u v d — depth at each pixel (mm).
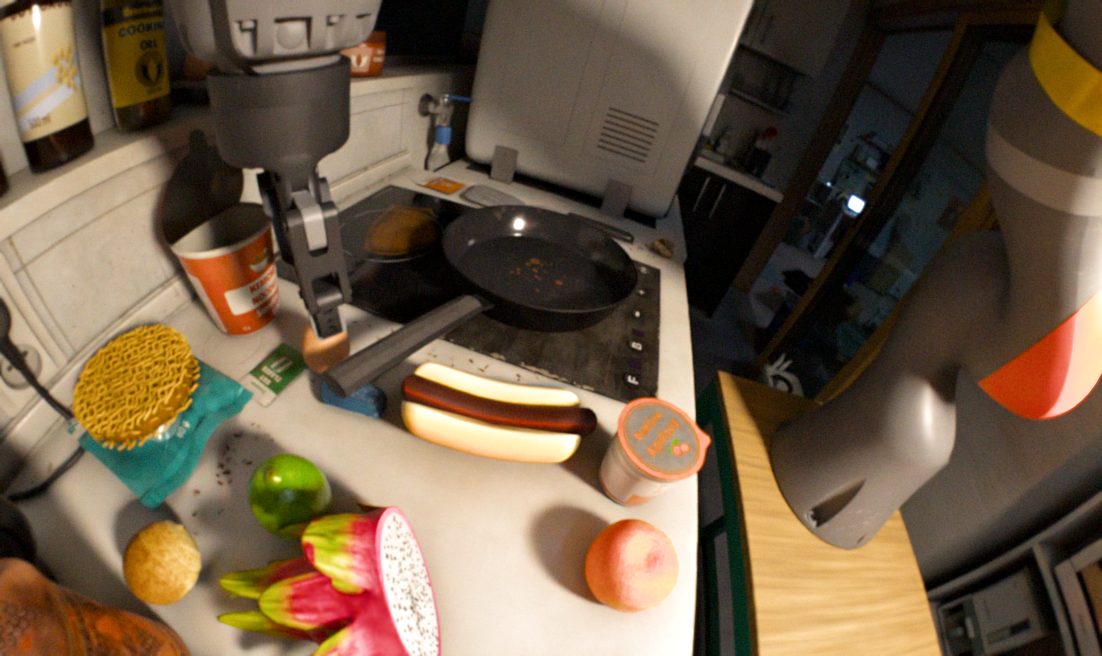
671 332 467
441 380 271
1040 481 402
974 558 638
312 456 235
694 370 1824
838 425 419
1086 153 85
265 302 285
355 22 117
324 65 127
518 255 487
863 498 375
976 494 556
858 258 1432
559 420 268
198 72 235
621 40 535
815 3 1213
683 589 236
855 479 381
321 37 104
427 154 732
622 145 660
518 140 693
